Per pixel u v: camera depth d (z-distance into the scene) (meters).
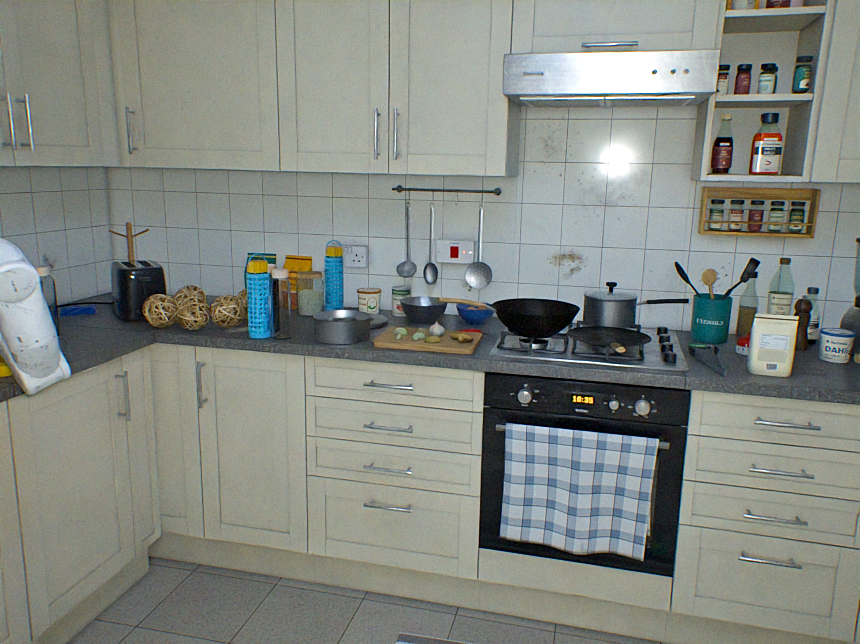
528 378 2.159
